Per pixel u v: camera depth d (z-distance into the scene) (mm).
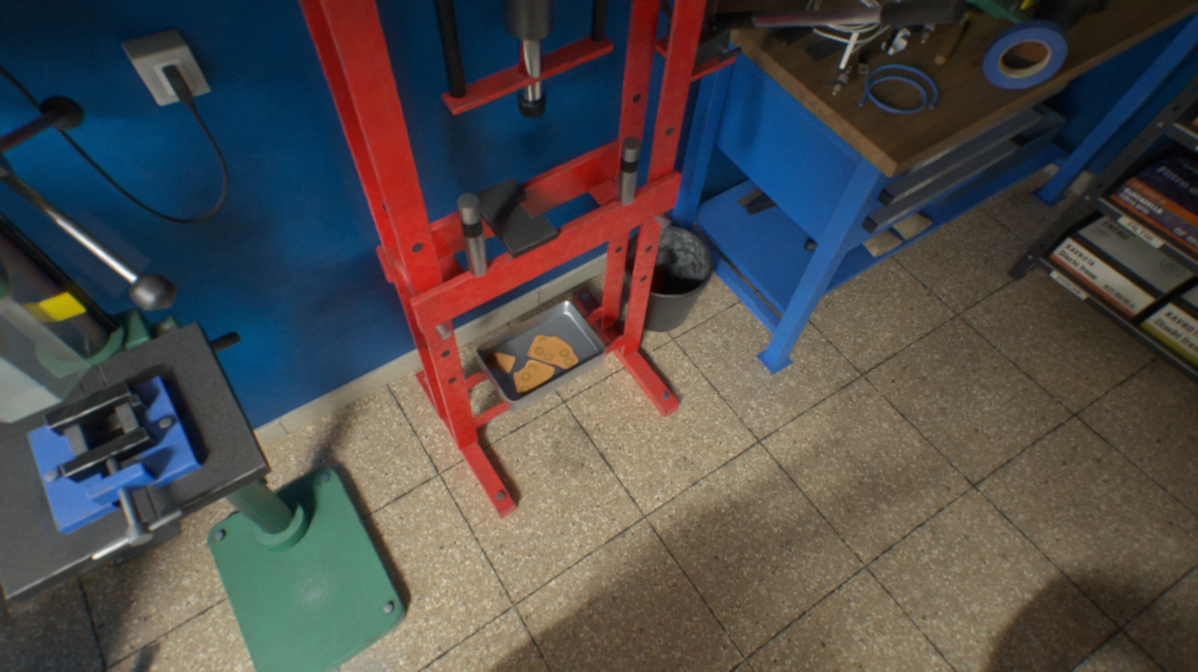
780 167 1812
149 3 1068
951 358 2220
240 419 1003
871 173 1501
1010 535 1943
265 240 1483
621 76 1722
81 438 952
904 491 1992
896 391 2153
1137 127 2363
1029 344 2256
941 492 1996
